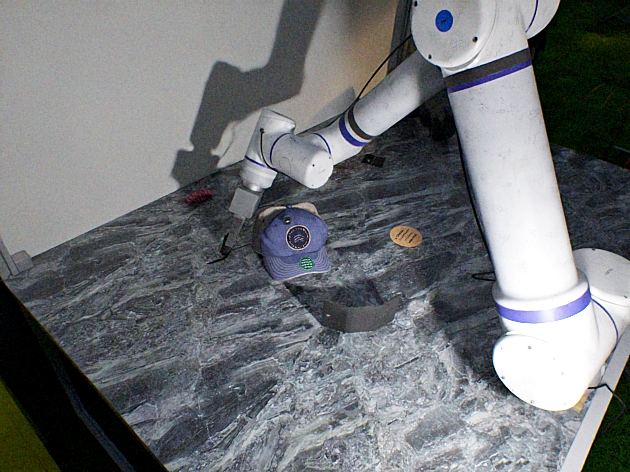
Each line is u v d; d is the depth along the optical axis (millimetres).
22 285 1204
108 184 1359
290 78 1740
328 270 1293
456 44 685
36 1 1019
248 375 1038
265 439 930
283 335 1129
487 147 734
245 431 940
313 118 1962
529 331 806
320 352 1097
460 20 666
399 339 1140
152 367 1040
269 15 1526
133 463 1694
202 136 1545
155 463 1703
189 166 1562
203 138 1552
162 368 1040
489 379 1068
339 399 1006
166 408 968
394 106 1036
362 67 2063
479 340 1152
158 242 1361
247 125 1681
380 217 1518
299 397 1004
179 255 1324
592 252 966
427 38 714
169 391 998
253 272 1289
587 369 791
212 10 1357
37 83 1094
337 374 1054
